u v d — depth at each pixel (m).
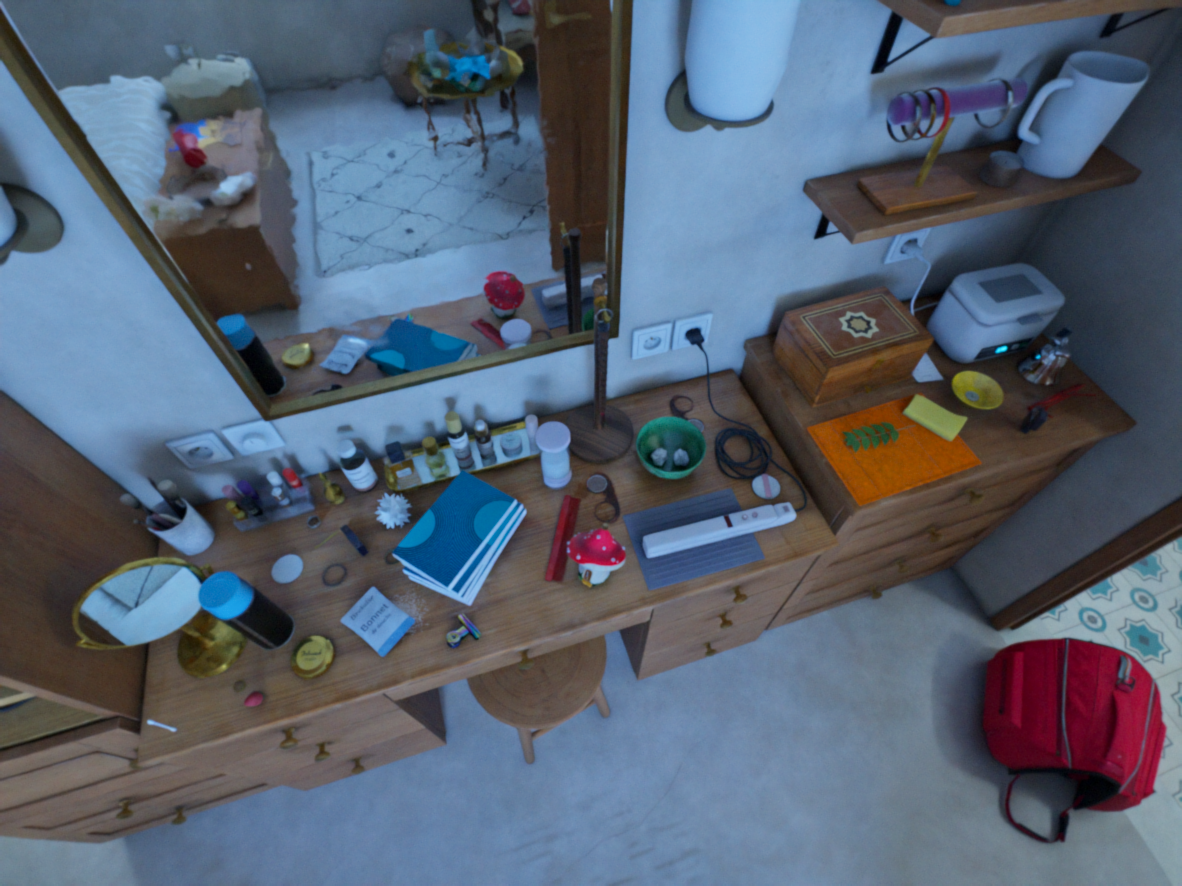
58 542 0.915
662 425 1.261
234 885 1.458
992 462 1.147
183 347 0.923
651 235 1.034
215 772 1.283
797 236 1.142
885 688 1.712
